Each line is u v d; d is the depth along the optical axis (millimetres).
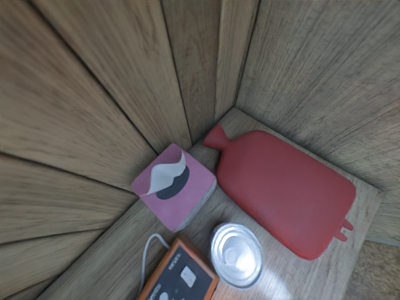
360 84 250
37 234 212
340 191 287
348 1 209
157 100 220
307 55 267
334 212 274
